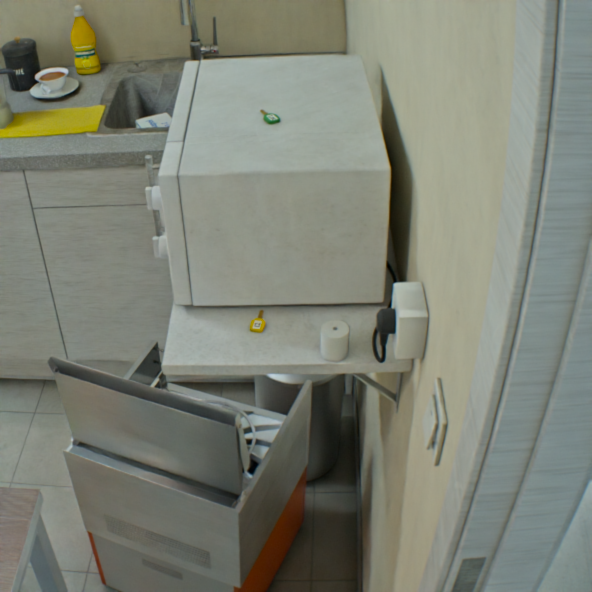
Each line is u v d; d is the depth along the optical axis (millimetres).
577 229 522
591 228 518
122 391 1553
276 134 1285
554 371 598
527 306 568
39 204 2263
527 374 605
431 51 945
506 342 601
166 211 1269
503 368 617
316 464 2158
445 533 786
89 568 2073
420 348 1073
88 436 1683
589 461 633
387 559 1361
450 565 785
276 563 1920
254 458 1769
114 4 2491
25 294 2461
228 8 2424
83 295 2418
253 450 1843
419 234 1130
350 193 1185
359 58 1498
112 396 1546
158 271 2314
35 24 2581
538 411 626
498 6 600
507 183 580
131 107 2522
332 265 1264
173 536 1676
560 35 450
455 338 856
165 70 2473
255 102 1394
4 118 2272
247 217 1245
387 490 1450
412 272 1209
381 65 1511
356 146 1214
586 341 560
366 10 1707
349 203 1194
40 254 2362
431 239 1024
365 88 1382
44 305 2471
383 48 1455
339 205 1200
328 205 1204
